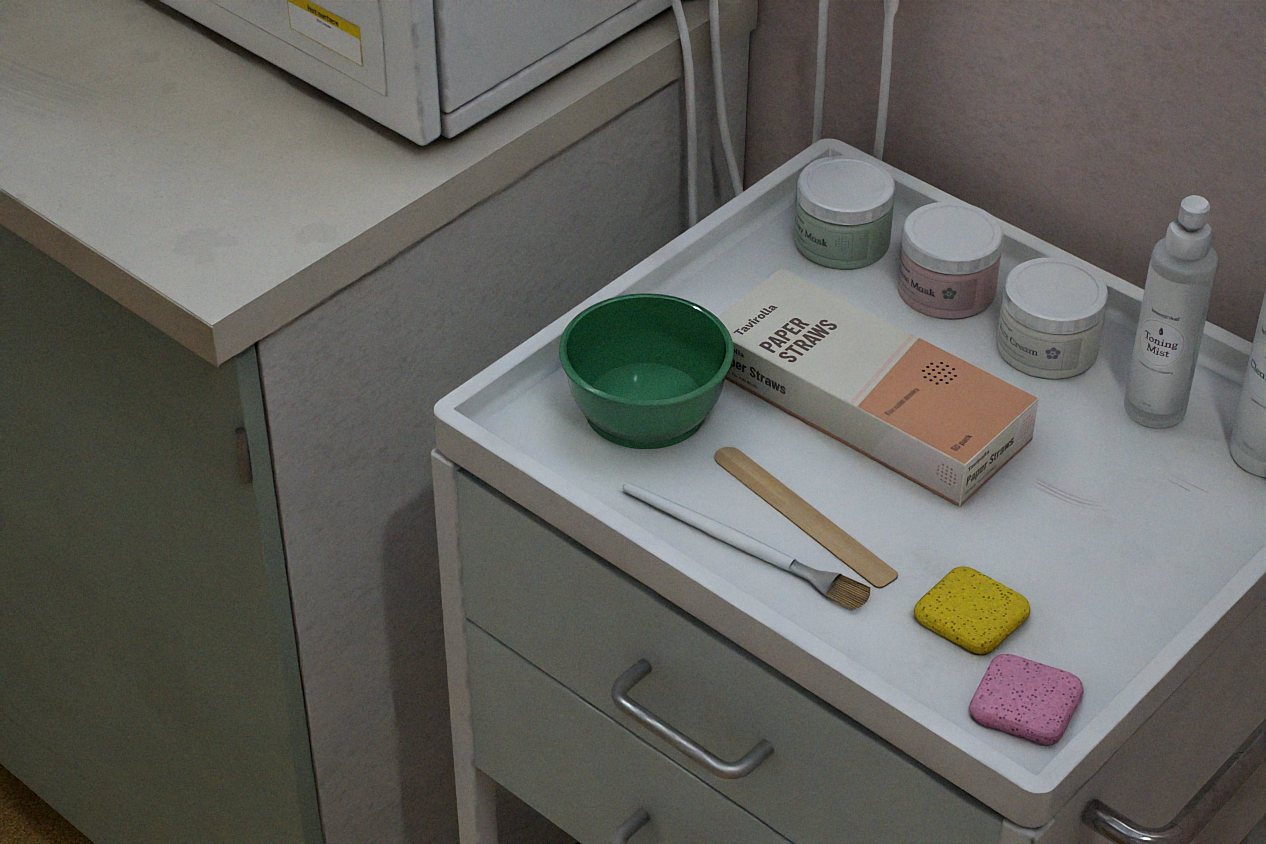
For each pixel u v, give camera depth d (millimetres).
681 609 1381
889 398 1438
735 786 1432
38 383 1678
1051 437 1465
